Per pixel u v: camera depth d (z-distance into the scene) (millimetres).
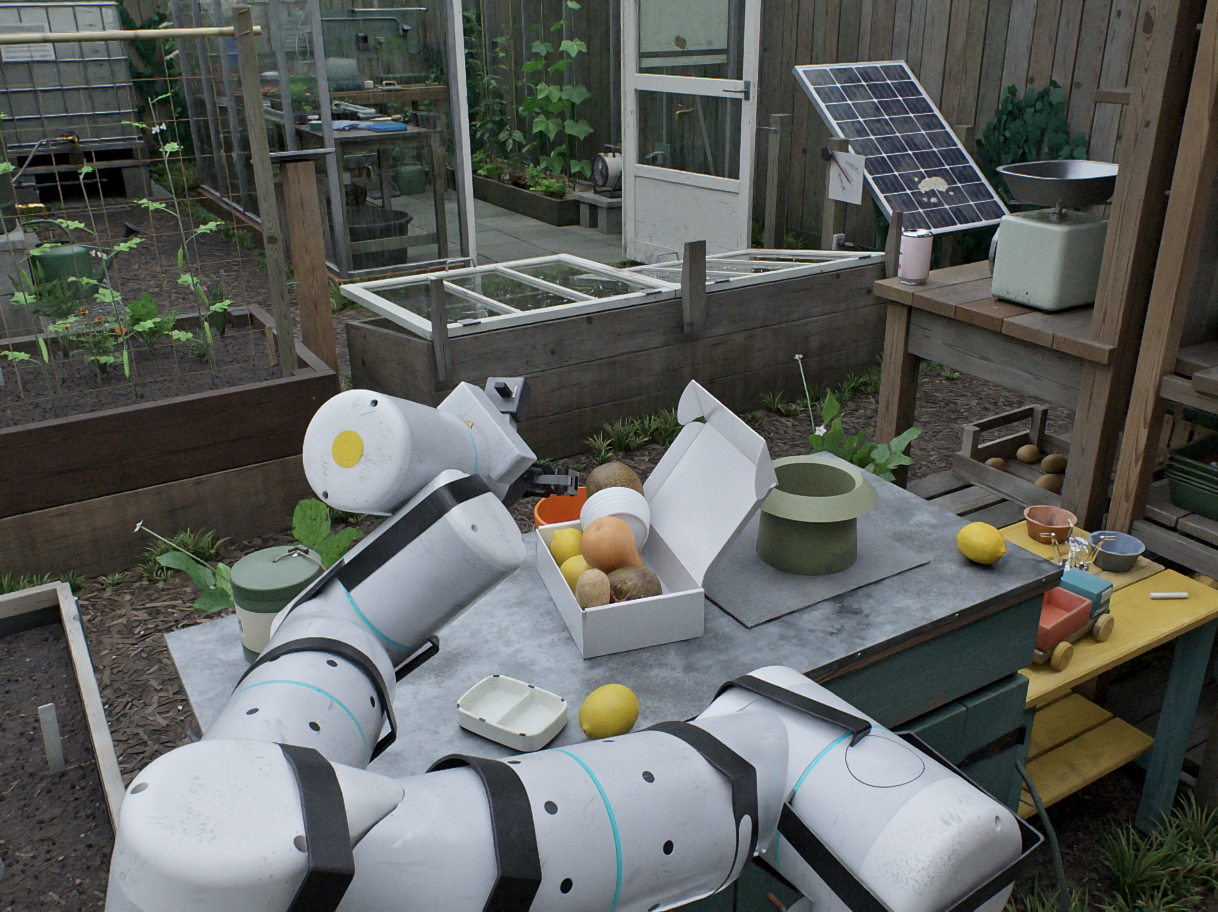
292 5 9643
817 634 1264
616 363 3597
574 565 1316
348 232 5502
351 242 5592
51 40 2604
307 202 3516
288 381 3002
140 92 9249
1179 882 1860
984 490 2574
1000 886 652
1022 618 1401
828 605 1323
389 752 1076
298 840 480
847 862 637
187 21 9254
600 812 578
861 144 4670
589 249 6560
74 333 3462
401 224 5875
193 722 2320
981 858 627
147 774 491
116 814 1211
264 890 462
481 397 986
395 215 6166
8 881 1195
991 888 642
